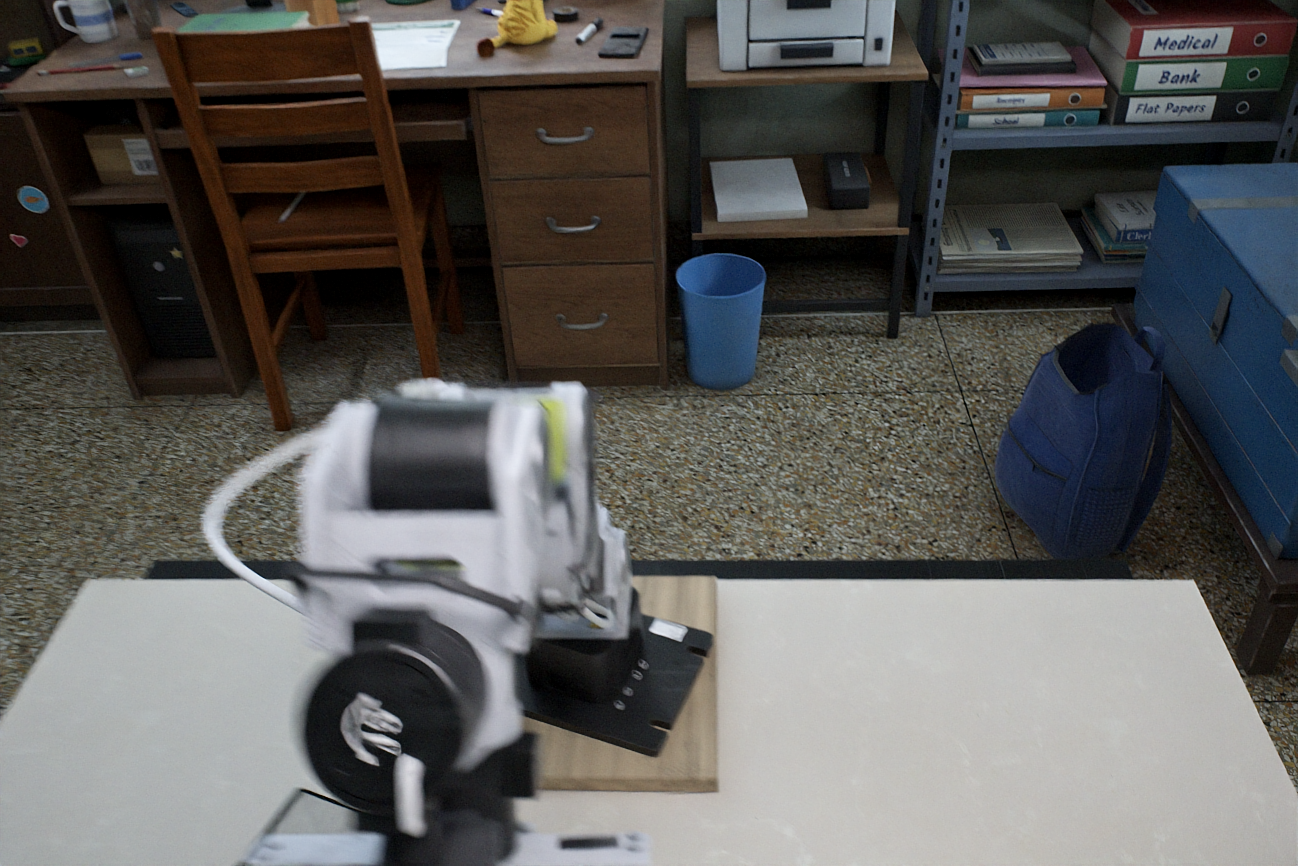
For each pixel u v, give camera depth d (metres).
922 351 2.696
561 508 0.610
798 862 0.795
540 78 2.155
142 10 2.385
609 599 0.839
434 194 2.506
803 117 2.878
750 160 2.849
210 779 0.874
